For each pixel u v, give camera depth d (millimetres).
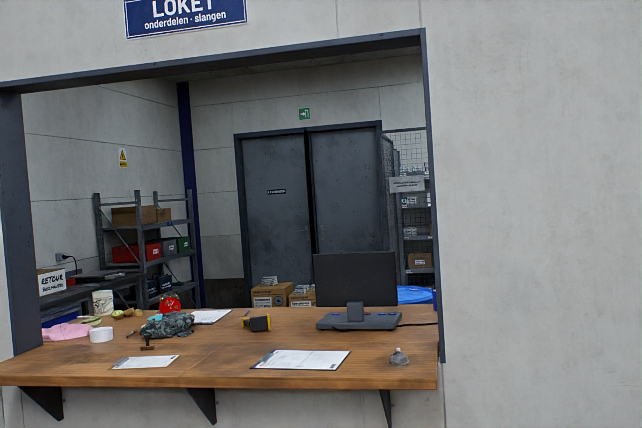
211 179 7755
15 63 2365
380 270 2440
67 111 5493
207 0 2165
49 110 5241
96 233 5832
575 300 1942
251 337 2451
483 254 2000
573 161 1920
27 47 2349
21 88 2429
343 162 7457
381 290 2443
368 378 1826
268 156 7673
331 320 2511
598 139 1900
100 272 5197
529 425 1997
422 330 2371
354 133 7405
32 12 2335
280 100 7486
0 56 2379
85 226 5662
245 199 7744
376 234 7413
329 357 2067
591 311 1933
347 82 7283
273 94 7503
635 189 1883
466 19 1970
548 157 1936
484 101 1971
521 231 1968
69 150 5488
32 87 2425
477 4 1959
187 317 2639
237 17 2143
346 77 7282
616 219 1901
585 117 1905
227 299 7800
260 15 2128
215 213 7769
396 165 6684
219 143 7702
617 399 1930
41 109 5136
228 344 2360
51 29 2321
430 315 2632
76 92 5647
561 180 1931
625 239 1898
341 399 2139
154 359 2199
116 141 6290
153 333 2525
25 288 2502
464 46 1976
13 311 2426
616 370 1926
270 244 7733
